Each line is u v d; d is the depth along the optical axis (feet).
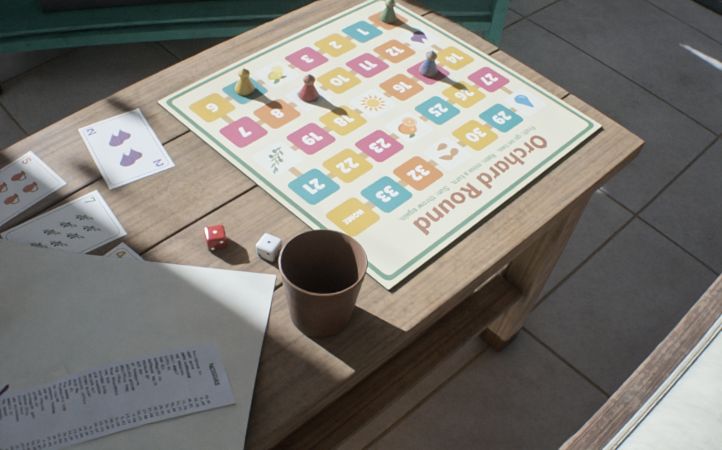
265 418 1.640
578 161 2.246
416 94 2.369
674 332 2.005
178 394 1.614
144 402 1.594
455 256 1.975
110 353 1.668
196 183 2.071
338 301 1.610
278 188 2.068
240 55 2.451
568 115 2.366
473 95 2.389
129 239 1.929
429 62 2.396
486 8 4.320
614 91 4.675
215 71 2.389
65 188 2.024
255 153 2.148
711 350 1.788
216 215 2.003
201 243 1.939
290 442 2.465
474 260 1.971
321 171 2.121
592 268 3.726
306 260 1.751
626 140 2.329
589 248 3.810
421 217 2.039
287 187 2.073
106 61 4.495
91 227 1.942
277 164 2.126
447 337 2.780
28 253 1.848
